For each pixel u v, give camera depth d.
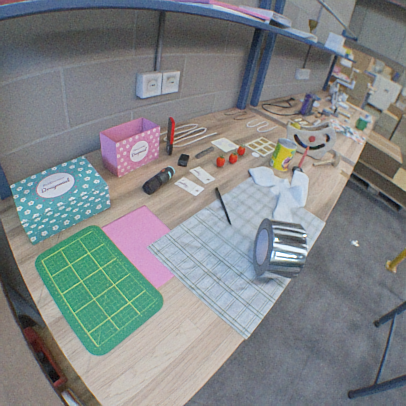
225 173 0.782
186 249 0.535
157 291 0.445
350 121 1.599
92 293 0.413
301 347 1.195
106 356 0.336
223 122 1.093
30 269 0.416
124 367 0.329
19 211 0.425
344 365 1.107
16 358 0.313
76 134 0.693
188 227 0.584
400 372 1.033
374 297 1.503
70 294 0.400
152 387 0.313
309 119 1.413
